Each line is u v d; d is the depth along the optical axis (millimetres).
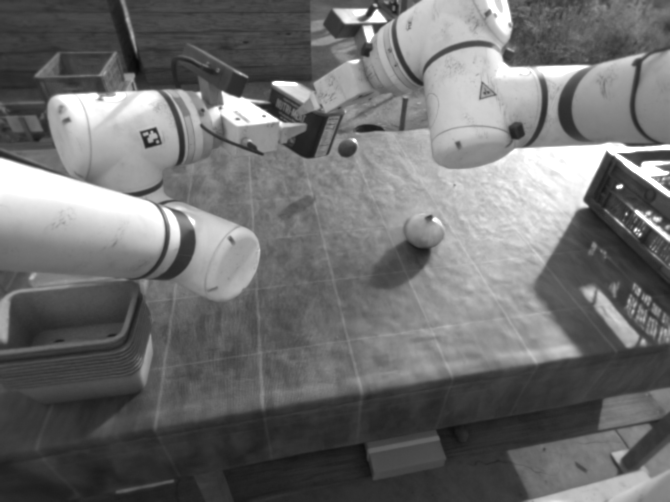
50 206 331
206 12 3430
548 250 953
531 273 893
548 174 1211
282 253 914
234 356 712
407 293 836
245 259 541
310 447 750
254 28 3560
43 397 620
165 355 710
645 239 926
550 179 1190
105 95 508
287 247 930
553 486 1315
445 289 849
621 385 838
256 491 1044
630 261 934
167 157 553
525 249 953
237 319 773
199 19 3442
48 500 681
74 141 473
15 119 2239
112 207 389
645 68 388
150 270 445
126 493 1033
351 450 1127
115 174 518
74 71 2447
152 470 689
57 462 616
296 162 1214
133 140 511
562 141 546
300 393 663
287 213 1025
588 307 826
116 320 665
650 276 900
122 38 3547
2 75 3430
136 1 3286
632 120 400
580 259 934
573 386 802
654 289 870
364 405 691
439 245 953
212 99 591
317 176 1160
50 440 599
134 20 3361
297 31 3639
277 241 945
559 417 1220
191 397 654
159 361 701
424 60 549
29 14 3213
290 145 743
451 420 792
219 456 704
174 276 489
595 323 796
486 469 1345
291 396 659
